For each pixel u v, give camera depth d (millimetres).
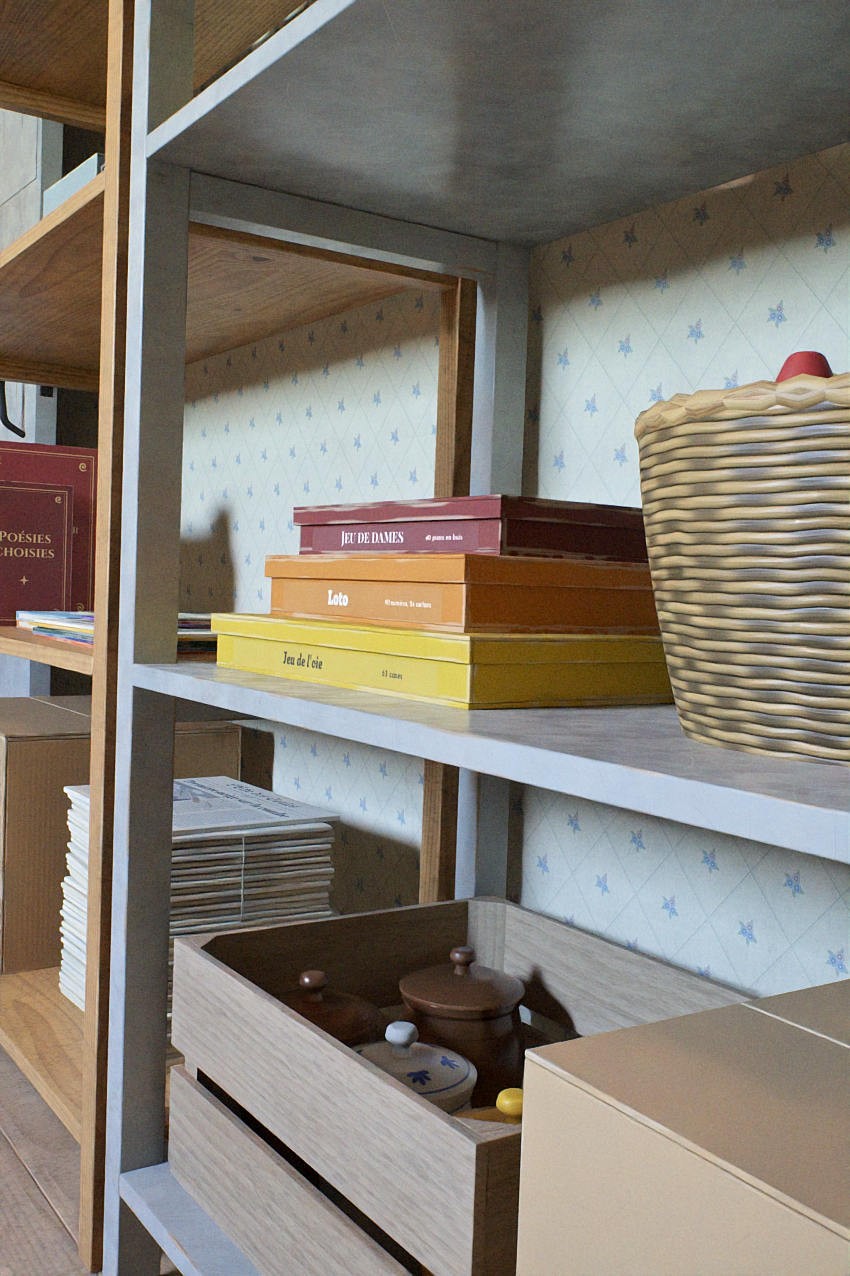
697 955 1042
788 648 537
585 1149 596
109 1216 1039
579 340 1176
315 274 1336
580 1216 598
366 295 1425
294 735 1664
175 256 1004
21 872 1517
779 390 519
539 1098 626
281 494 1702
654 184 1003
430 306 1392
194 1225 942
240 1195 904
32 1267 1089
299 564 946
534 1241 629
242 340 1720
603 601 813
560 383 1199
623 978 1029
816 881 940
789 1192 494
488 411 1197
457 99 843
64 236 1222
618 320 1130
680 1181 541
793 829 439
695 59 767
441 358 1266
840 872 921
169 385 1007
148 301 994
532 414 1236
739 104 834
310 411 1632
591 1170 592
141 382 994
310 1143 814
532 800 1231
